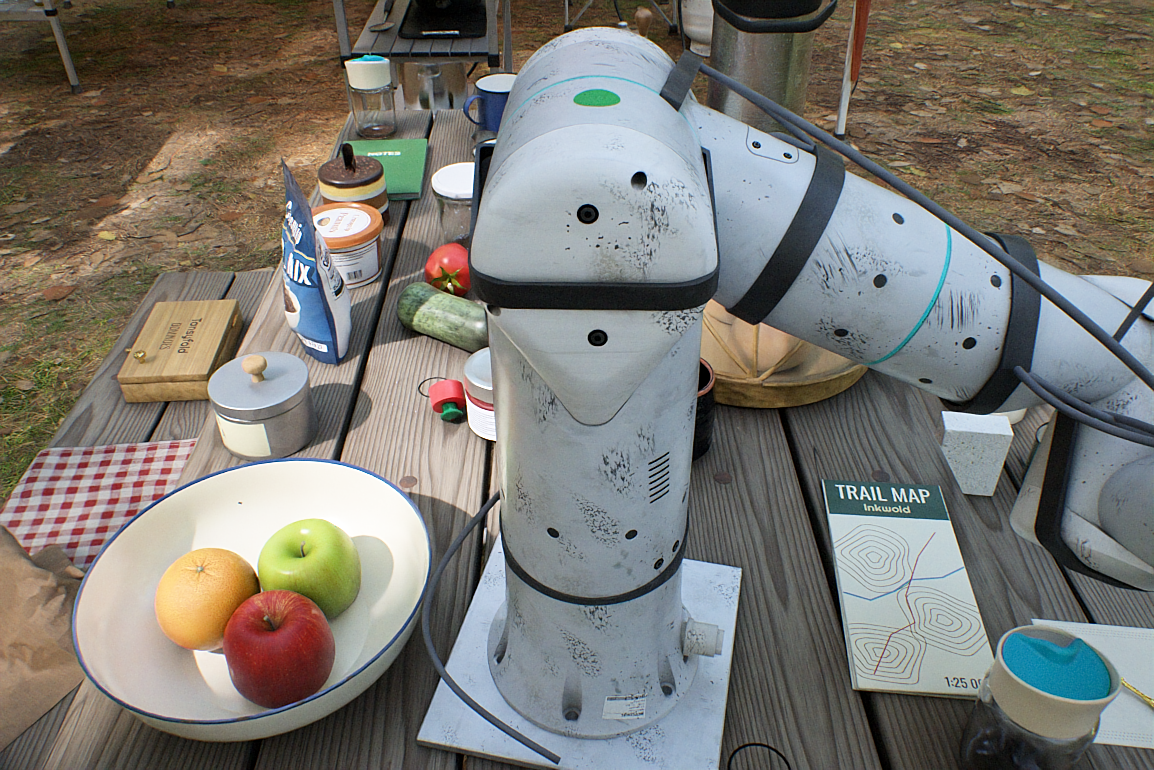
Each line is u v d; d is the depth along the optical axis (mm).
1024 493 643
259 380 910
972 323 568
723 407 980
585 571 594
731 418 966
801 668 727
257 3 4764
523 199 435
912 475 897
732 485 887
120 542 743
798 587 790
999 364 581
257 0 4813
